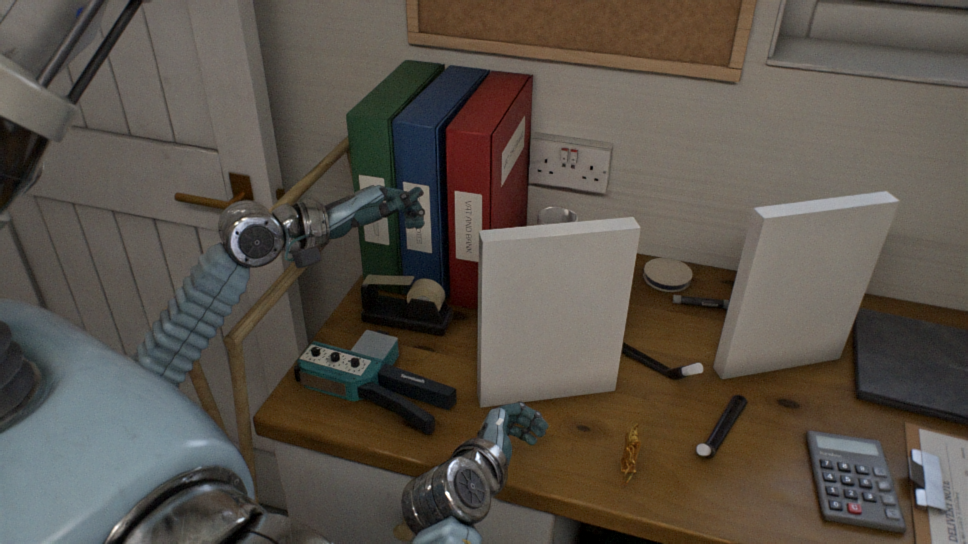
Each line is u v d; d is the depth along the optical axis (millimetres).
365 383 1124
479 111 1192
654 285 1384
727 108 1273
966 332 1254
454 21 1318
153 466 442
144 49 1345
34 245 1750
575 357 1106
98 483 423
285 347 1660
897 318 1283
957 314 1326
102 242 1671
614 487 1013
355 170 1233
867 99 1197
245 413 1088
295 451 1157
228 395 1844
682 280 1375
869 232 1077
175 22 1294
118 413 458
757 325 1132
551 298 1033
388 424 1101
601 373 1135
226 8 1234
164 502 445
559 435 1087
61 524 407
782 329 1151
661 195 1399
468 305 1321
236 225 850
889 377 1163
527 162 1407
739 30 1179
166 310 892
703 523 967
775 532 958
